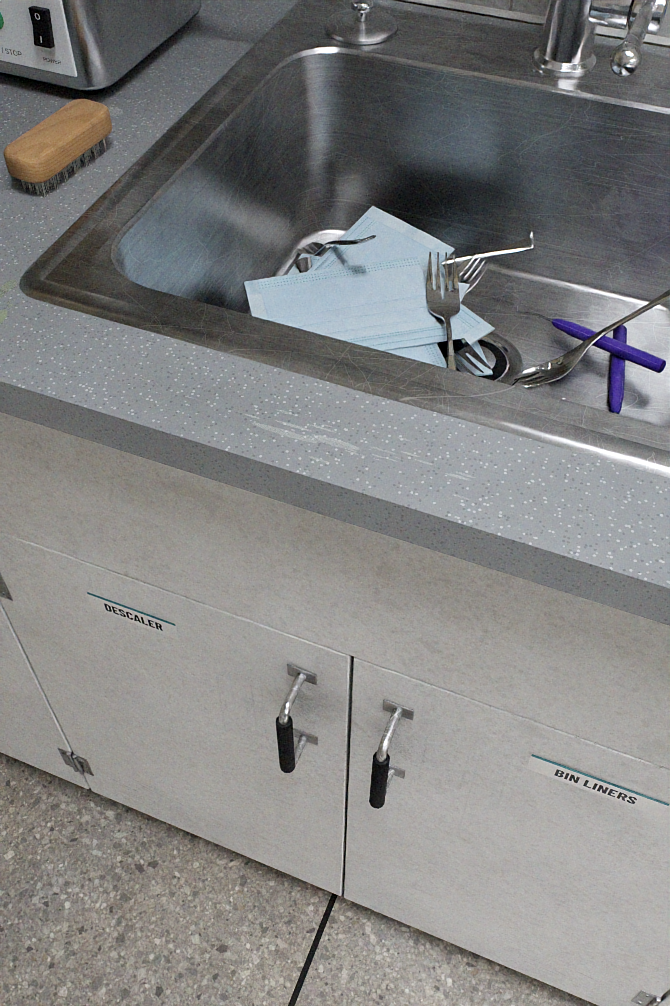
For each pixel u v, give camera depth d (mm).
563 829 783
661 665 570
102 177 714
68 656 929
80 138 696
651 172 817
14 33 755
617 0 764
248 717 867
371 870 1041
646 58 834
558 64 810
